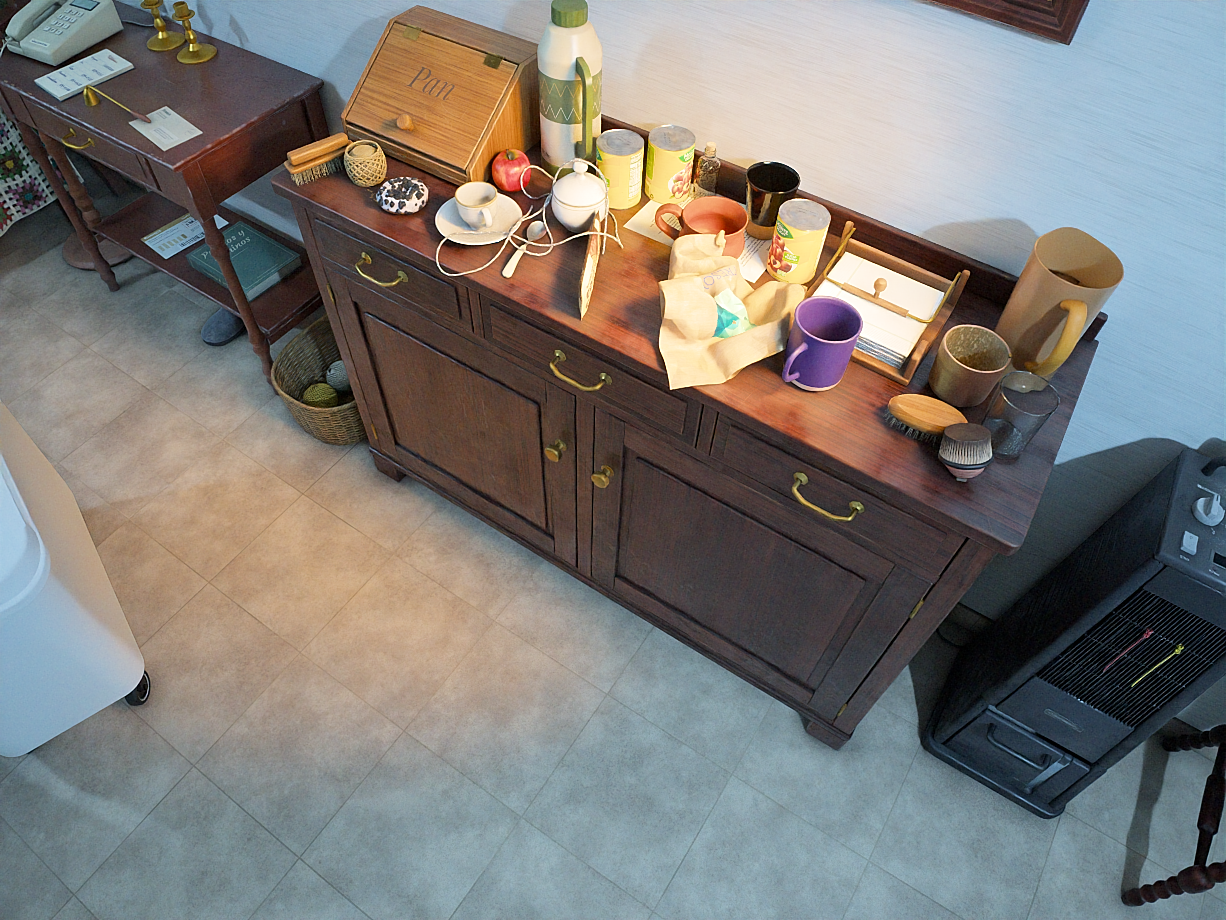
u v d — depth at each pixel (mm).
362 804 1573
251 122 1689
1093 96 981
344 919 1448
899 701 1726
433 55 1357
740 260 1261
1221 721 1570
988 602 1740
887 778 1627
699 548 1425
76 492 1995
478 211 1237
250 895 1466
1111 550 1236
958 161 1139
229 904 1455
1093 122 1001
